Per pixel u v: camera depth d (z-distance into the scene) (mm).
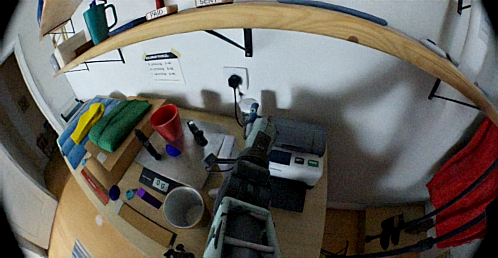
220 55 472
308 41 367
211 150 482
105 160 411
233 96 579
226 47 447
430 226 449
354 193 859
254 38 405
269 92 523
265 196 226
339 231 931
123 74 666
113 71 673
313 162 358
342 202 992
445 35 142
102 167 457
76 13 382
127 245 810
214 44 448
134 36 152
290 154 384
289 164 364
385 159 566
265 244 237
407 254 535
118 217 328
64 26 449
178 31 139
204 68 523
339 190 870
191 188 320
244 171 261
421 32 196
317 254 275
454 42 127
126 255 734
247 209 182
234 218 166
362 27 90
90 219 870
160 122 513
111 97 879
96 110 653
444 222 206
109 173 442
